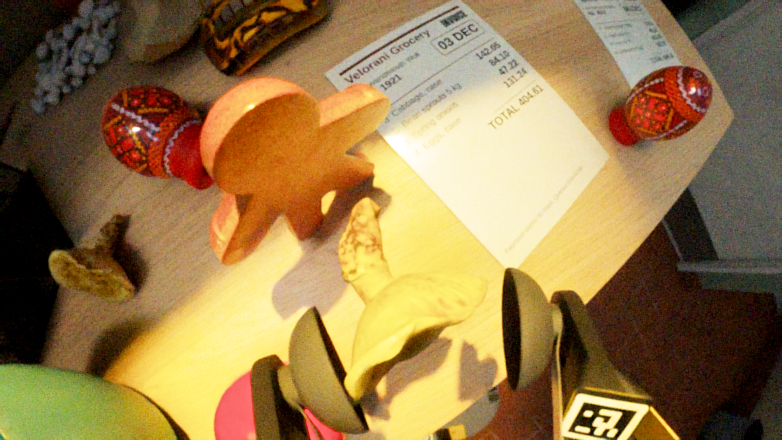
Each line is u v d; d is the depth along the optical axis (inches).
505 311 4.07
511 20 9.01
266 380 2.12
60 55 4.22
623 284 43.11
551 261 8.14
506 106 8.36
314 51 7.21
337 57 7.36
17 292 2.97
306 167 3.92
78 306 4.39
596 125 9.24
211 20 5.41
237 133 2.22
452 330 7.23
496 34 8.68
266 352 6.01
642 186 9.45
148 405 4.35
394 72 7.65
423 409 6.76
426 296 2.82
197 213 5.95
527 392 37.01
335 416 2.09
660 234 46.57
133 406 3.67
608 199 8.95
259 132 2.48
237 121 2.14
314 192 4.87
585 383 2.13
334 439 4.22
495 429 35.23
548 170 8.42
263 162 2.90
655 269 45.38
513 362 3.58
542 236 8.10
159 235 5.56
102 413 2.63
